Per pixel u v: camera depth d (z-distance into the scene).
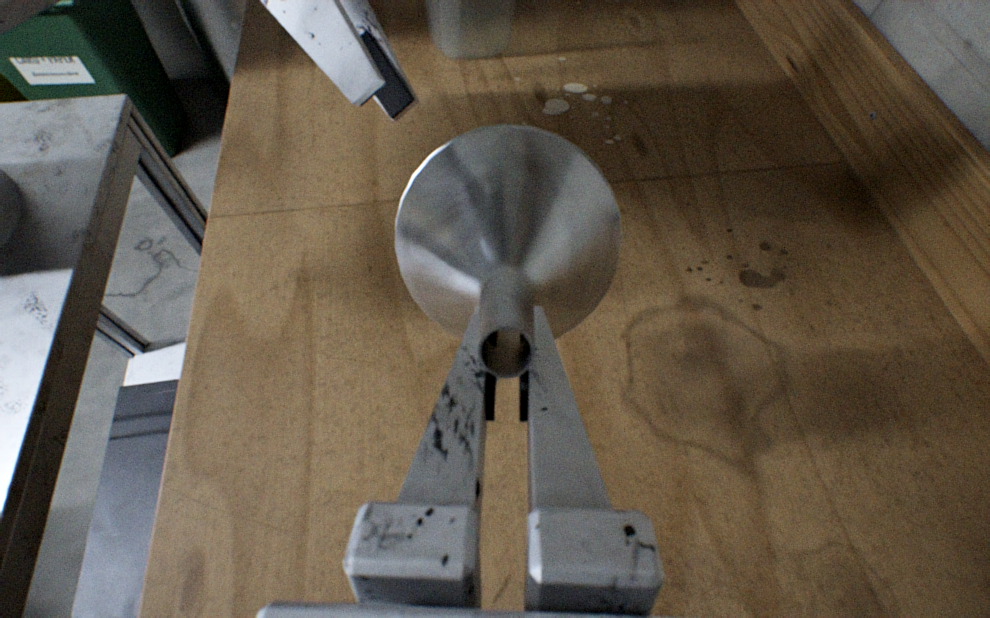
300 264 0.432
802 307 0.427
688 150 0.520
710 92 0.569
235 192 0.471
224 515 0.330
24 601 0.421
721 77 0.583
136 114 0.687
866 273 0.447
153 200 1.593
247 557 0.318
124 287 1.429
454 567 0.073
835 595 0.318
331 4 0.160
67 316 0.509
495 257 0.152
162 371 1.148
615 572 0.072
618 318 0.415
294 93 0.545
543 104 0.549
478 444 0.097
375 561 0.074
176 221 0.828
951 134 0.412
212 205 0.462
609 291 0.429
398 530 0.077
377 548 0.075
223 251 0.437
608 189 0.195
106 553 0.870
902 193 0.459
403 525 0.078
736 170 0.508
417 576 0.073
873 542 0.335
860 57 0.487
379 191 0.477
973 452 0.368
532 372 0.116
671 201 0.483
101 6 1.331
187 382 0.376
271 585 0.311
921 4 0.449
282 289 0.419
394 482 0.344
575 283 0.176
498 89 0.559
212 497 0.336
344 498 0.338
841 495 0.349
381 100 0.197
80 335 0.527
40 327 0.493
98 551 0.872
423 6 0.637
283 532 0.326
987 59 0.399
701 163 0.510
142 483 0.930
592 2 0.654
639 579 0.072
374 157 0.500
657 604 0.312
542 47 0.601
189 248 1.504
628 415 0.374
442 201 0.178
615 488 0.347
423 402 0.374
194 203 0.833
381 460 0.351
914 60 0.457
